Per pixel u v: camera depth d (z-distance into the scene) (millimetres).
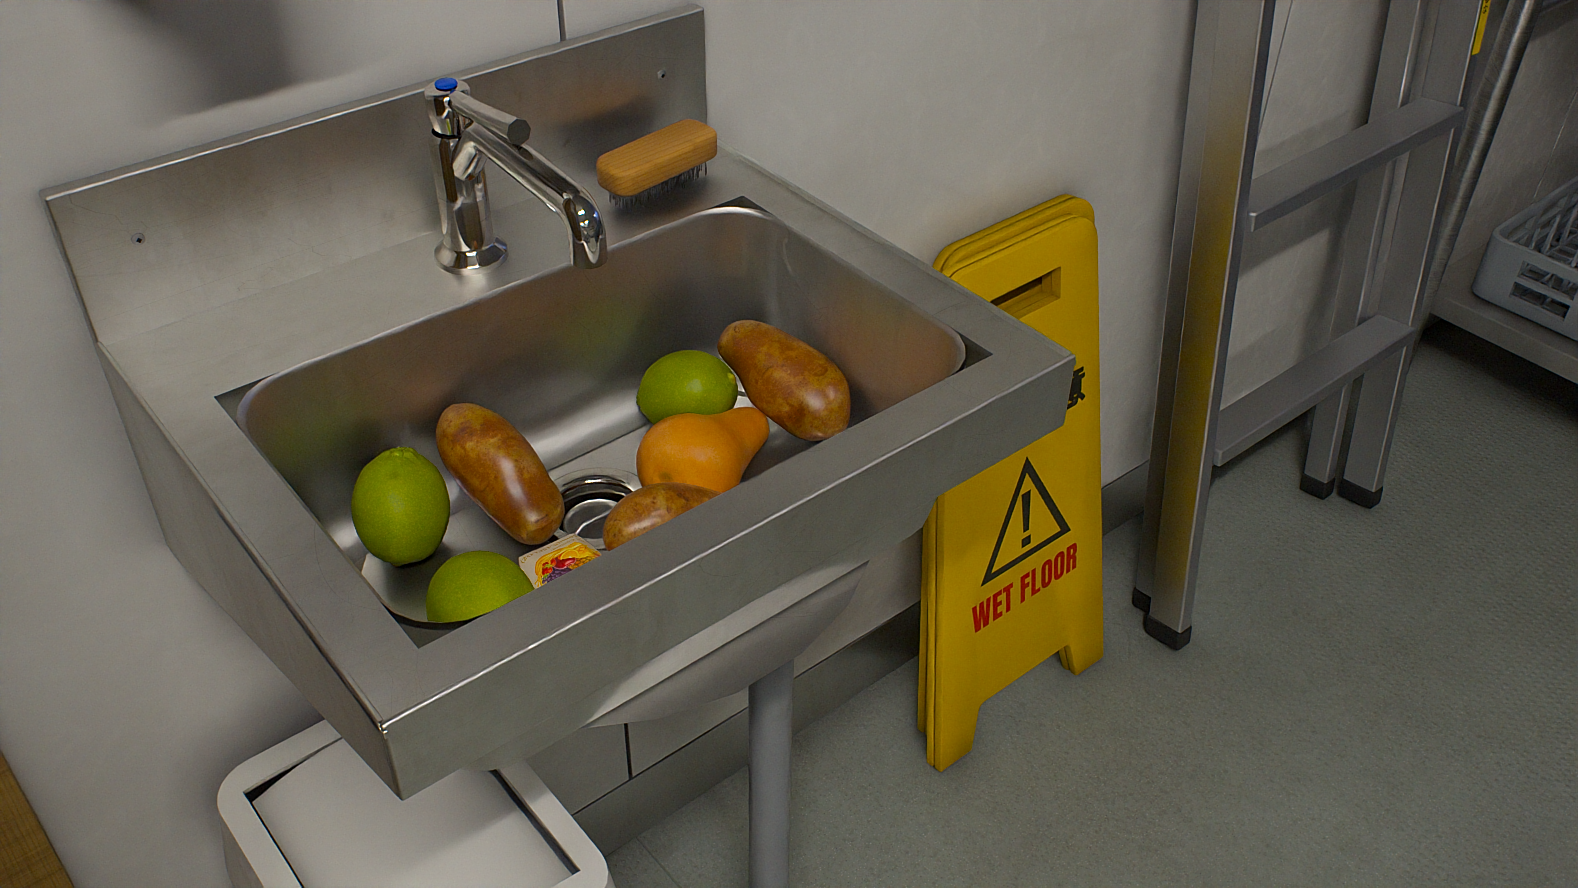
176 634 974
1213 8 1342
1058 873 1472
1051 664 1702
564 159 971
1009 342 840
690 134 973
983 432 799
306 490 851
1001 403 796
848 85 1132
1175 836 1511
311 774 1021
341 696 645
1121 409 1733
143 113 780
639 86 981
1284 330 1931
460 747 639
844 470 744
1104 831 1514
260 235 851
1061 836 1509
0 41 716
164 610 958
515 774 1024
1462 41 1564
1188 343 1498
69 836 1003
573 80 942
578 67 940
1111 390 1690
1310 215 1802
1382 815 1537
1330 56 1625
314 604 660
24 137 746
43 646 910
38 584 885
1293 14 1525
